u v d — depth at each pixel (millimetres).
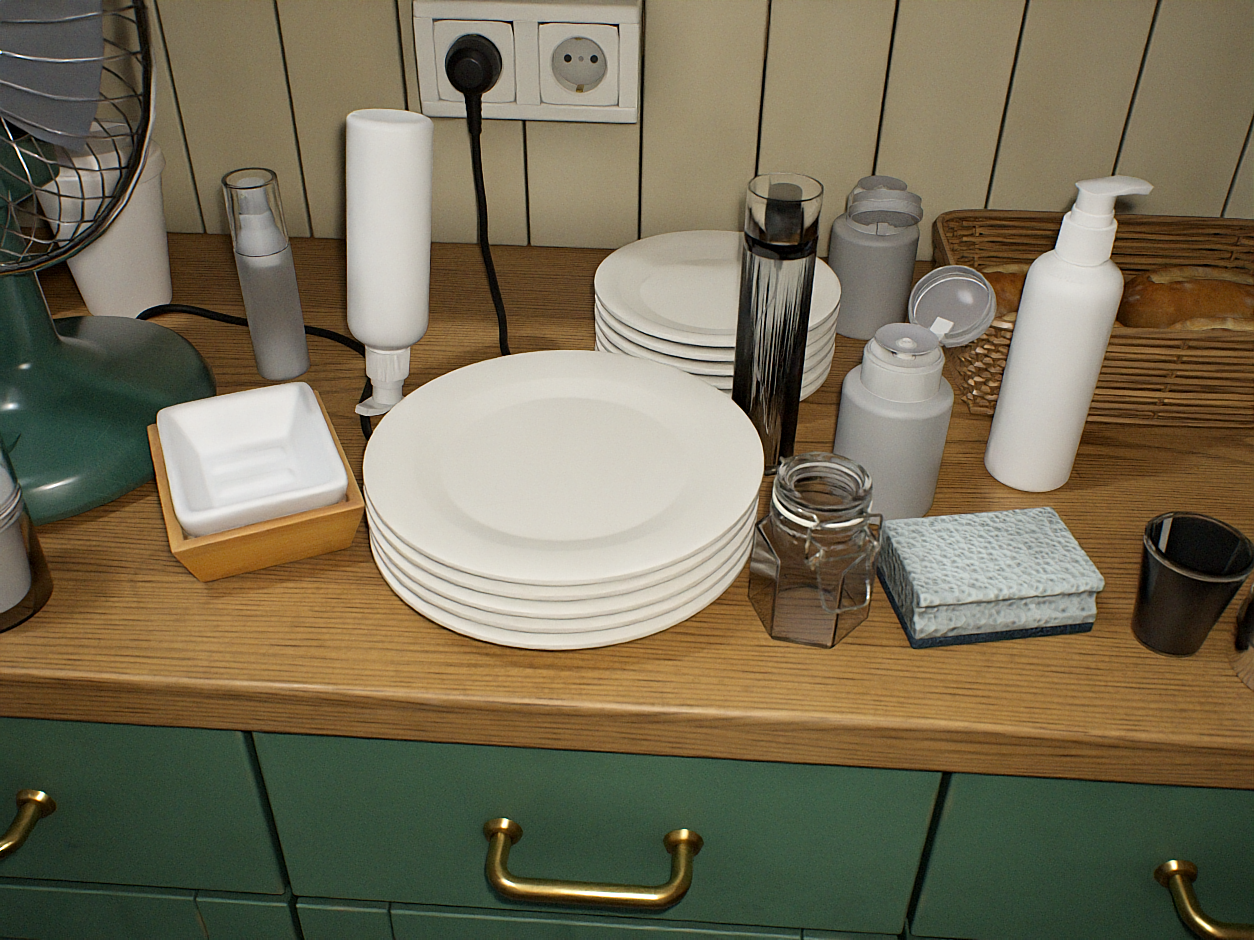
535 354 691
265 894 677
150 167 788
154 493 674
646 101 874
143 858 654
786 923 650
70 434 658
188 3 854
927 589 562
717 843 612
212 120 905
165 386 706
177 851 648
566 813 606
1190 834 584
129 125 590
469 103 821
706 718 544
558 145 898
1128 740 534
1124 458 713
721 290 760
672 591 552
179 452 631
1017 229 838
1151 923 628
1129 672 565
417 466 606
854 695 551
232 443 672
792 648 576
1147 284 800
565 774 588
